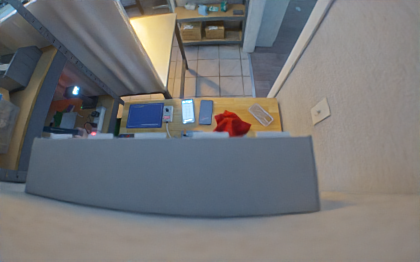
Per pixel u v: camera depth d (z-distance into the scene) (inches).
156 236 5.81
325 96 20.38
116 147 10.80
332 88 18.70
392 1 8.24
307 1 99.54
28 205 6.89
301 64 26.41
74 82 34.26
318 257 3.58
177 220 8.57
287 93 33.52
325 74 19.91
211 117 37.19
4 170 13.20
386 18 9.33
